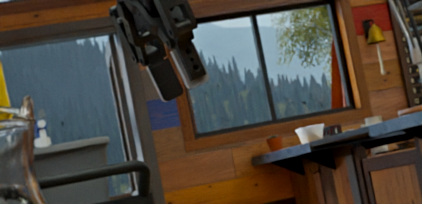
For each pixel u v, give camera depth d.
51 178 2.191
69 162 2.375
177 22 0.922
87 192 2.390
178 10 0.952
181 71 0.941
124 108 7.798
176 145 7.675
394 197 6.338
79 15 7.556
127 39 1.024
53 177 2.193
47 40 7.463
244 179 7.809
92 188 2.393
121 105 7.796
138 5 0.950
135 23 0.987
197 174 7.702
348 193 6.917
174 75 1.016
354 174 6.766
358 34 8.225
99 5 7.609
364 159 6.636
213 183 7.732
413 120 5.250
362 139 6.777
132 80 7.617
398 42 8.279
